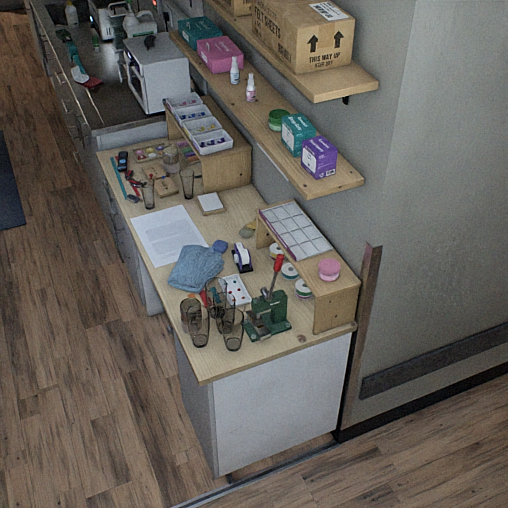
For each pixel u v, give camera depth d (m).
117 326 3.183
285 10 1.674
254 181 2.782
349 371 2.356
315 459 2.623
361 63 1.703
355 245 2.031
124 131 3.013
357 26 1.672
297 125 1.910
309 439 2.579
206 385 2.058
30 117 4.798
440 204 1.932
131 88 3.185
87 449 2.657
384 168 1.739
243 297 2.265
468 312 2.443
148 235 2.536
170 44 3.024
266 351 2.082
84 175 4.206
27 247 3.647
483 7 1.513
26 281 3.431
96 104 3.127
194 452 2.647
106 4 3.593
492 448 2.662
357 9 1.650
